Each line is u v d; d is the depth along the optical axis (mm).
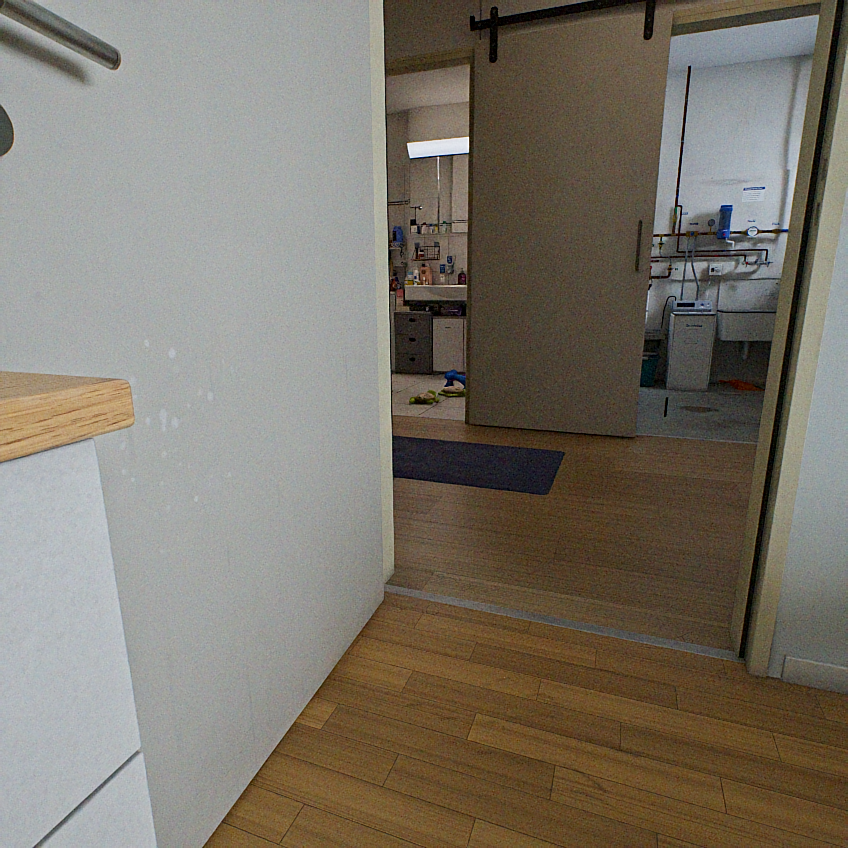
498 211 2959
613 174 2728
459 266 5361
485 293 3082
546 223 2888
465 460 2600
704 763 935
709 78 4269
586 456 2671
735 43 3855
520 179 2884
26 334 499
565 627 1314
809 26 3611
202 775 778
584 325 2936
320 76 949
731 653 1215
